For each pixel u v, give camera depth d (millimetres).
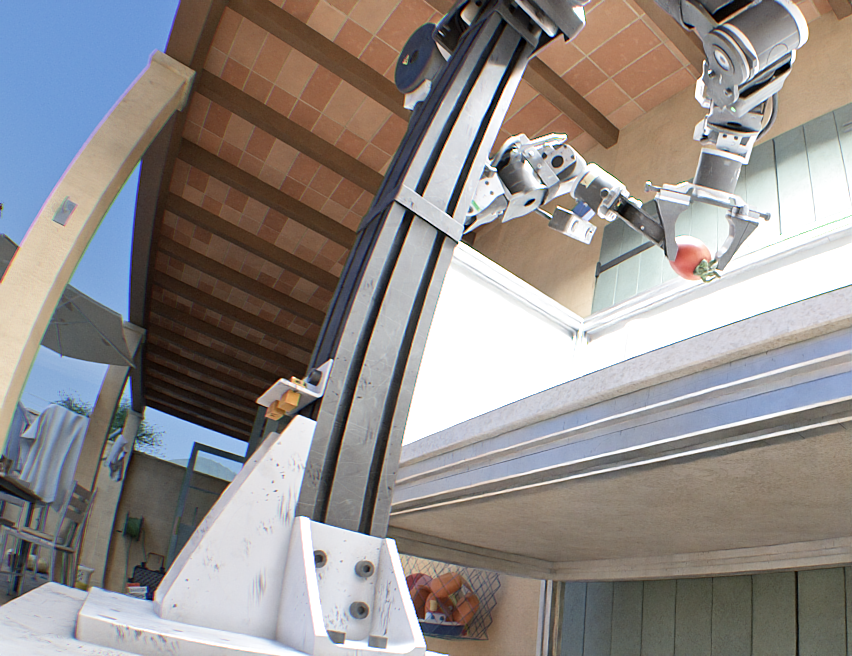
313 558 244
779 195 1544
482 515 836
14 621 82
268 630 220
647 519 815
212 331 3703
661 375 379
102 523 4218
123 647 118
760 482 621
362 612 264
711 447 381
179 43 1235
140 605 196
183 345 3829
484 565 1158
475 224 642
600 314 1582
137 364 3696
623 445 389
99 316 2286
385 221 326
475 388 1298
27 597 124
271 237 2826
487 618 1764
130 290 2648
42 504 2608
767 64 447
